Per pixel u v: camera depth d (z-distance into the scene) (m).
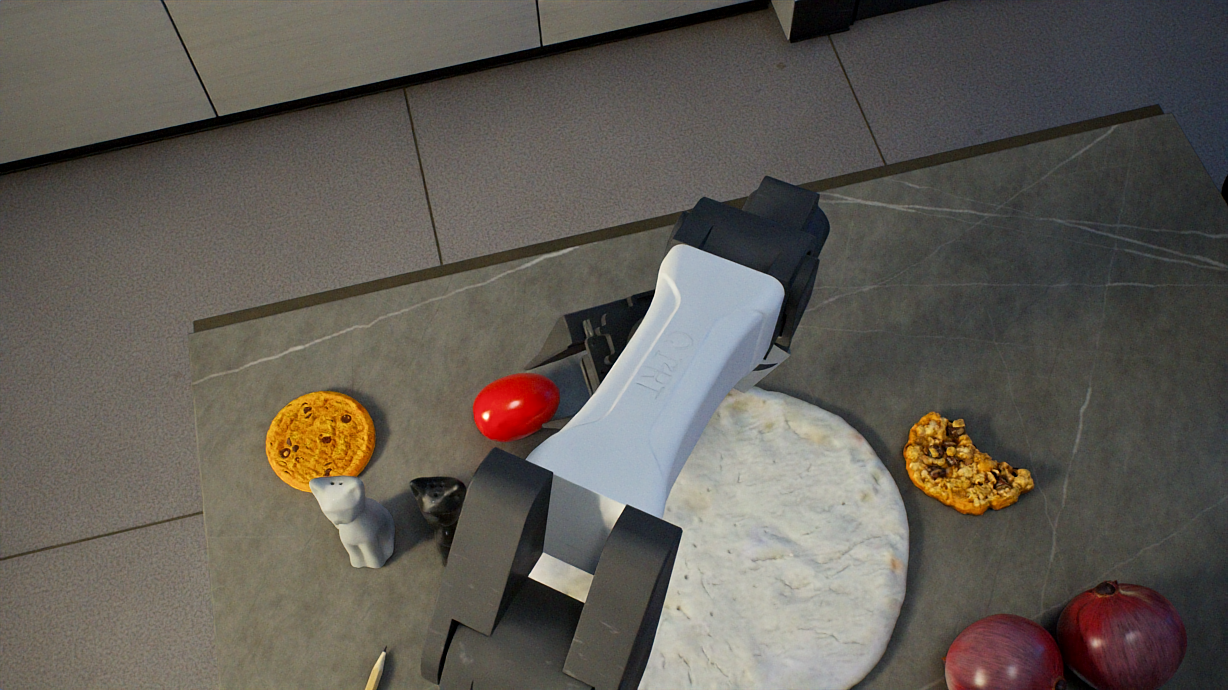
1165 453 0.919
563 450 0.532
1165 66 2.225
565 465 0.526
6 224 2.230
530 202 2.176
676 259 0.634
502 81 2.311
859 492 0.911
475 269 1.037
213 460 0.968
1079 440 0.929
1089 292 0.987
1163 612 0.791
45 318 2.128
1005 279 0.998
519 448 0.956
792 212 0.732
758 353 0.641
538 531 0.537
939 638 0.866
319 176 2.234
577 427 0.543
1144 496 0.905
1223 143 2.138
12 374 2.080
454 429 0.967
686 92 2.270
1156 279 0.989
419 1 2.051
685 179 2.178
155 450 1.994
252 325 1.025
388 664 0.883
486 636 0.534
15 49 1.949
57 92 2.048
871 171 1.064
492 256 1.048
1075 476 0.915
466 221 2.166
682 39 2.330
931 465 0.916
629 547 0.496
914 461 0.919
